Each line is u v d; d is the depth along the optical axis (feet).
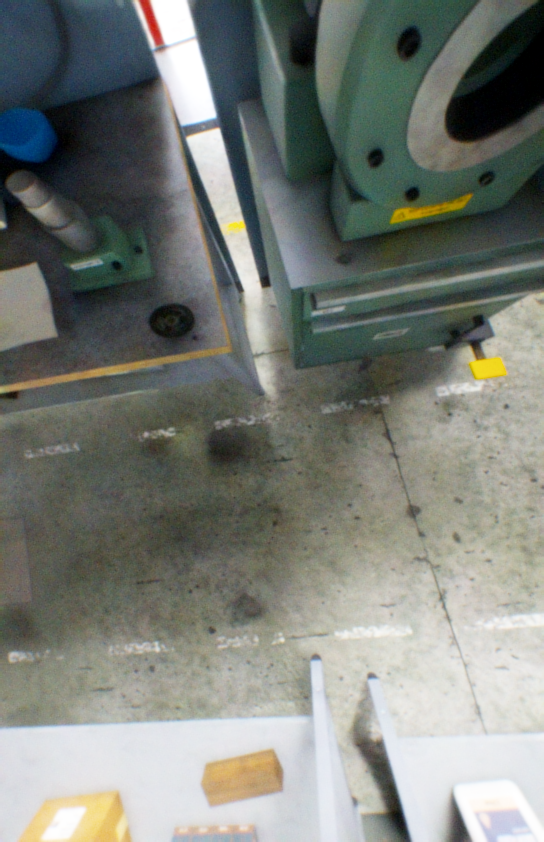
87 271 1.519
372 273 1.656
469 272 1.687
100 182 1.722
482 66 1.081
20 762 3.472
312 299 1.783
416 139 1.079
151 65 1.719
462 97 1.152
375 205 1.431
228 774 3.038
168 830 3.181
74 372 1.574
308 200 1.752
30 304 1.665
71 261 1.432
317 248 1.703
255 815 3.098
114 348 1.563
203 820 3.152
